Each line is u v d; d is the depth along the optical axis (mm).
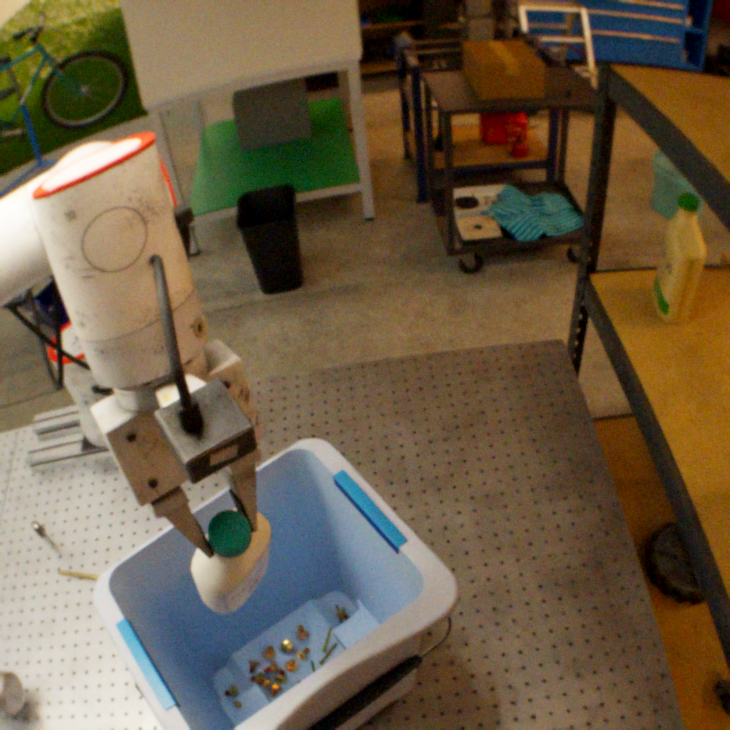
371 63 3937
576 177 3212
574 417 1249
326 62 2289
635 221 3000
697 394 1112
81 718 1002
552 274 2801
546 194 2858
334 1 2014
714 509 998
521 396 1281
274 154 3061
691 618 1405
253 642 1039
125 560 753
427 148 2648
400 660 844
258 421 472
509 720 980
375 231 3012
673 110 784
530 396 1279
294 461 834
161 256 349
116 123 4136
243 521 510
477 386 1297
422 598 712
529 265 2836
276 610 1030
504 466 1202
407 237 2974
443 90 2226
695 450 1054
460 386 1298
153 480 443
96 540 1175
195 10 1892
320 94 3934
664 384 1125
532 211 2758
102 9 7484
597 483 1175
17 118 4920
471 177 3227
